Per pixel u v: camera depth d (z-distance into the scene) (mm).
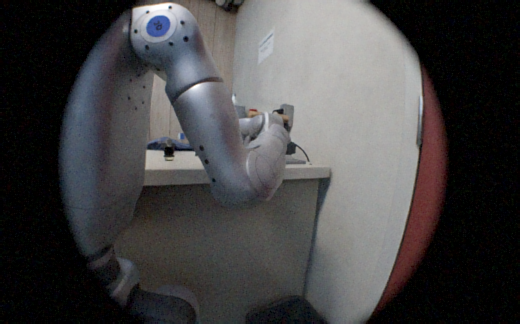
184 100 166
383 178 441
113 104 152
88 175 142
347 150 552
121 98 163
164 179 387
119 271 231
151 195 406
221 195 188
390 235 412
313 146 699
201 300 498
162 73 183
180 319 231
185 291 287
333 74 595
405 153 386
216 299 519
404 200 385
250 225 529
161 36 150
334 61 587
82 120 132
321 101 655
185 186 436
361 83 495
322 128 653
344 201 560
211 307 516
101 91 139
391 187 420
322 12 617
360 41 483
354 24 493
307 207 614
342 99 565
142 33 147
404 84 378
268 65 1053
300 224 612
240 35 1565
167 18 149
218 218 484
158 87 1520
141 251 411
